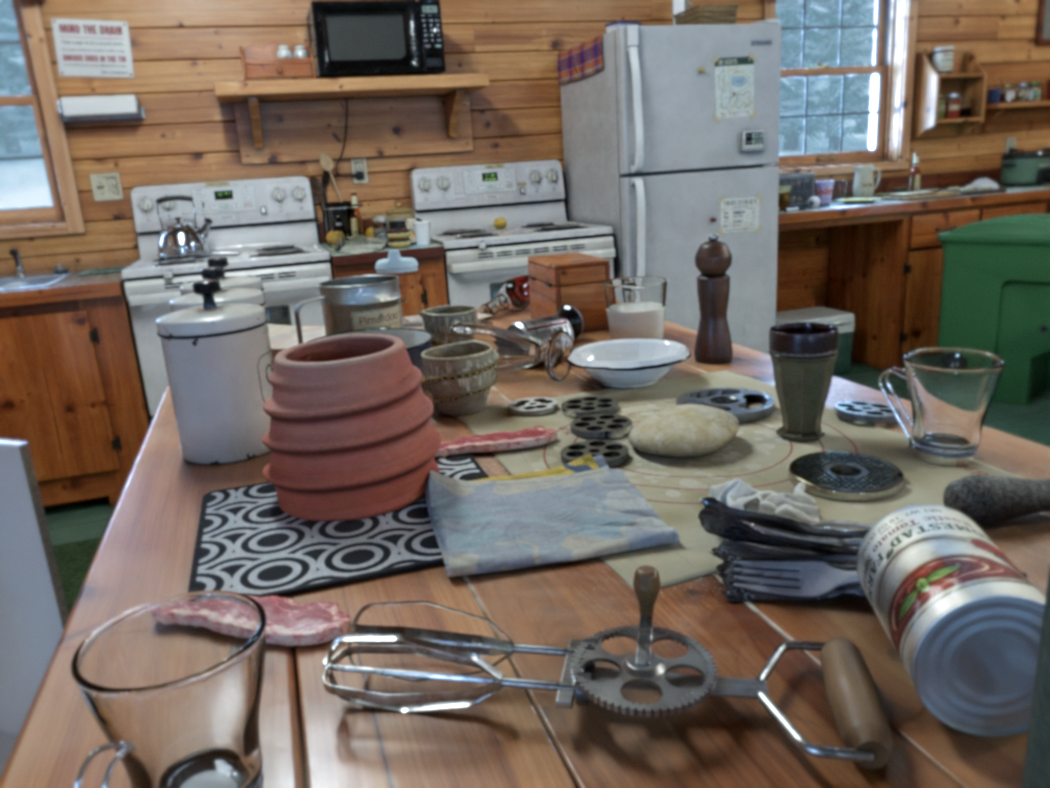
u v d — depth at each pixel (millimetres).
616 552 631
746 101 3549
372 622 564
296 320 1225
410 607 580
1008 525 643
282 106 3687
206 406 885
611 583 594
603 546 632
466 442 882
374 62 3435
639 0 4089
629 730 440
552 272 1445
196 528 738
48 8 3351
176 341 870
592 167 3786
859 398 990
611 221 3668
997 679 412
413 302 3368
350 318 1229
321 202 3752
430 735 447
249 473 870
